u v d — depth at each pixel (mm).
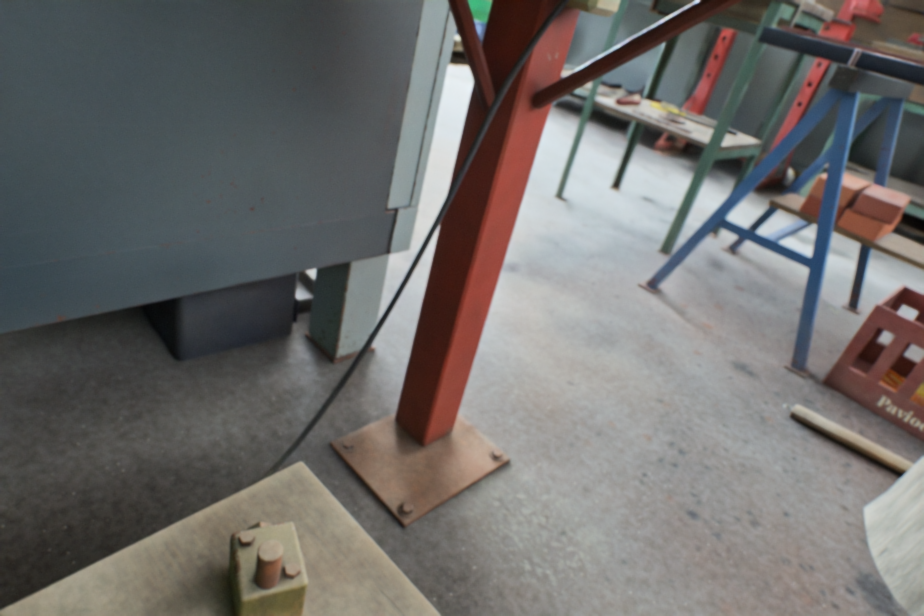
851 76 1329
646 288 1872
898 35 3289
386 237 1073
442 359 946
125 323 1157
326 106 845
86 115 640
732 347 1669
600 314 1656
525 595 847
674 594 907
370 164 958
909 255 1758
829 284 2332
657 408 1325
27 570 721
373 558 517
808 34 1508
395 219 1062
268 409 1047
